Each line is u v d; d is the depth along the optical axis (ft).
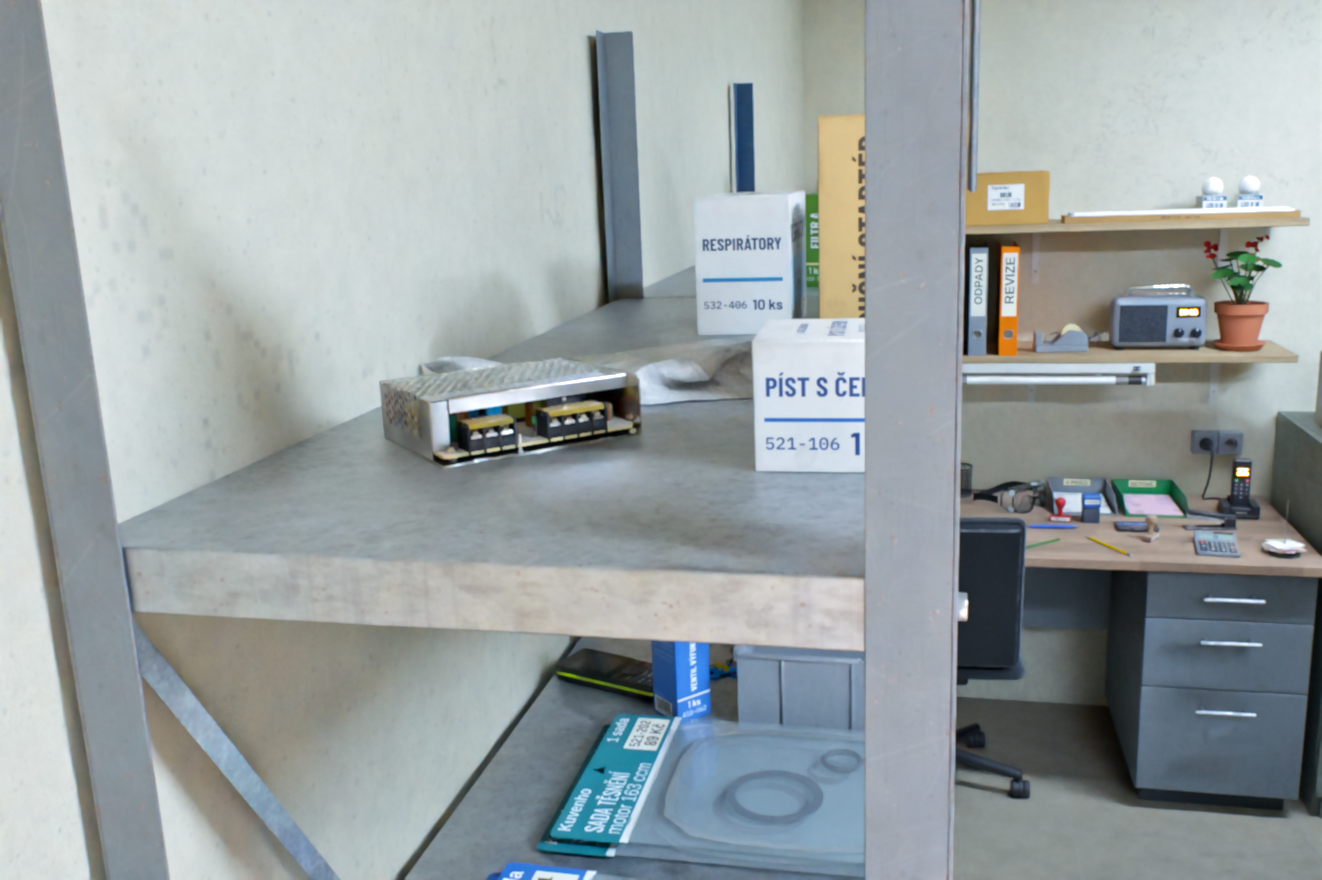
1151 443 12.123
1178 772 10.640
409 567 1.627
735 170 7.742
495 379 2.331
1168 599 10.312
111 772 1.812
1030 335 12.150
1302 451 10.948
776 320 2.196
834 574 1.498
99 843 1.905
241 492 2.009
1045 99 11.612
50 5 1.776
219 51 2.198
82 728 1.806
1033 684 12.979
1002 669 10.427
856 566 1.523
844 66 11.962
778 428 1.985
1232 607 10.205
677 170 6.167
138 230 1.980
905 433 1.420
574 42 4.371
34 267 1.640
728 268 3.607
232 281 2.249
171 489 2.075
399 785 2.992
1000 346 11.292
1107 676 12.490
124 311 1.948
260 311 2.344
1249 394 11.806
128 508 1.964
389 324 2.904
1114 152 11.581
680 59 6.206
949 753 1.501
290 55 2.441
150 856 1.833
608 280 4.715
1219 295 11.661
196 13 2.128
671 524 1.734
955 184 1.343
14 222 1.631
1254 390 11.787
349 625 2.722
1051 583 12.444
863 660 3.838
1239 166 11.361
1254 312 10.867
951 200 1.348
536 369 2.419
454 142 3.285
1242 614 10.200
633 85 4.626
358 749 2.773
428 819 3.170
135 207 1.972
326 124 2.590
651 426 2.400
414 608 1.640
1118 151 11.571
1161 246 11.678
